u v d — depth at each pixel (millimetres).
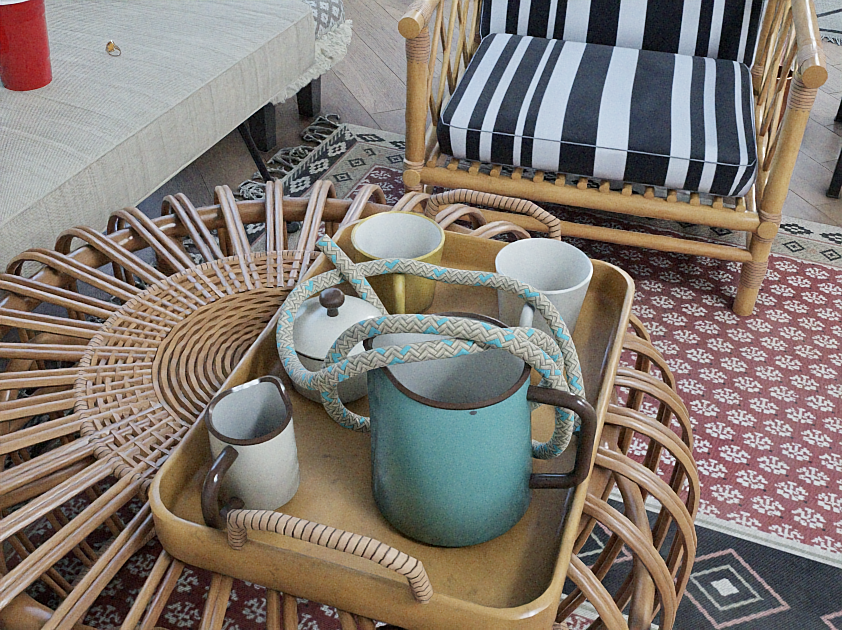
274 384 624
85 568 1089
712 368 1456
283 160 1946
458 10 1729
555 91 1585
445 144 1528
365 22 2608
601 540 1183
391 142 2025
